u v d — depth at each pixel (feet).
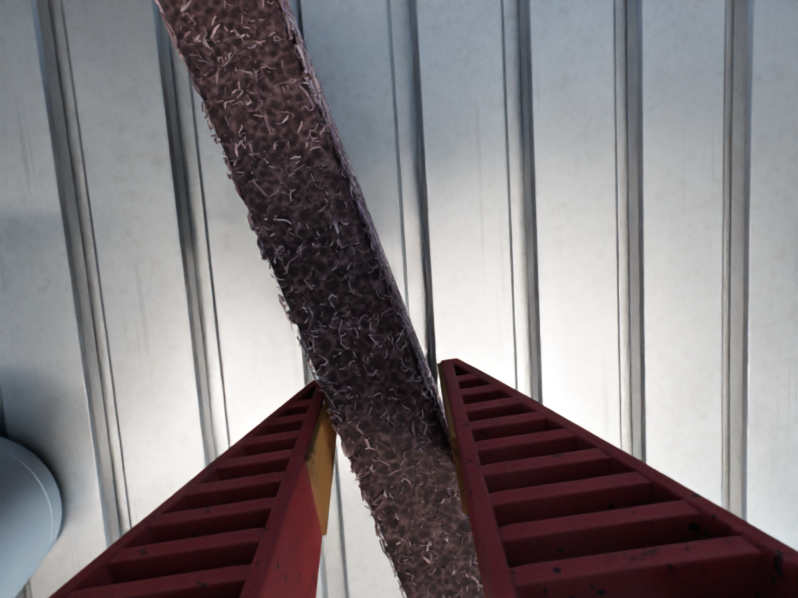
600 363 0.857
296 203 0.430
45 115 0.782
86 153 0.790
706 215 0.836
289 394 0.843
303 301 0.440
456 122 0.805
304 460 0.397
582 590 0.254
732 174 0.864
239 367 0.835
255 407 0.843
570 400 0.862
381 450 0.456
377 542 0.877
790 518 0.901
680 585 0.254
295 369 0.839
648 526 0.281
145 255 0.810
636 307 0.864
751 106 0.820
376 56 0.790
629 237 0.870
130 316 0.819
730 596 0.255
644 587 0.254
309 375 0.867
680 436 0.877
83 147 0.789
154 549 0.321
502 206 0.822
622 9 0.834
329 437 0.478
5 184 0.790
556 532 0.281
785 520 0.901
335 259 0.436
